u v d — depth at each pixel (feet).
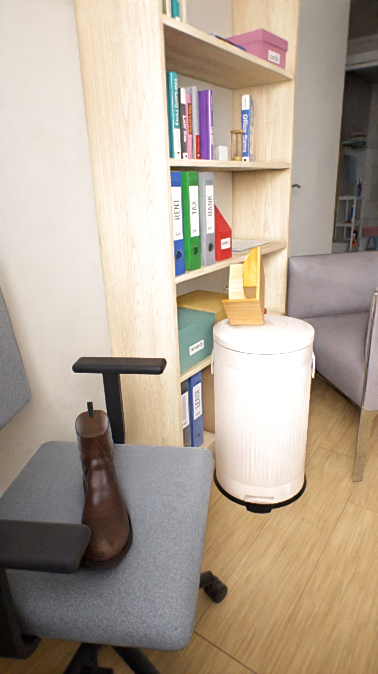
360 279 6.173
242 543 4.263
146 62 3.634
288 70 5.671
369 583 3.794
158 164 3.872
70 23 3.913
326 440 5.891
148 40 3.561
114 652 3.309
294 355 4.168
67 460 3.268
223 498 4.881
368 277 6.182
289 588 3.775
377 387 4.613
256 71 5.200
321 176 8.446
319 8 7.114
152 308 4.451
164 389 4.712
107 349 5.024
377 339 4.415
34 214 3.938
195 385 5.074
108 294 4.781
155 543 2.480
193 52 4.355
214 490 5.013
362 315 5.836
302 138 7.469
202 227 4.637
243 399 4.340
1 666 3.241
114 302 4.763
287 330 4.386
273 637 3.375
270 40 5.152
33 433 4.346
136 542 2.492
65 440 4.720
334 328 5.646
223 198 6.502
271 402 4.279
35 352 4.201
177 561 2.356
